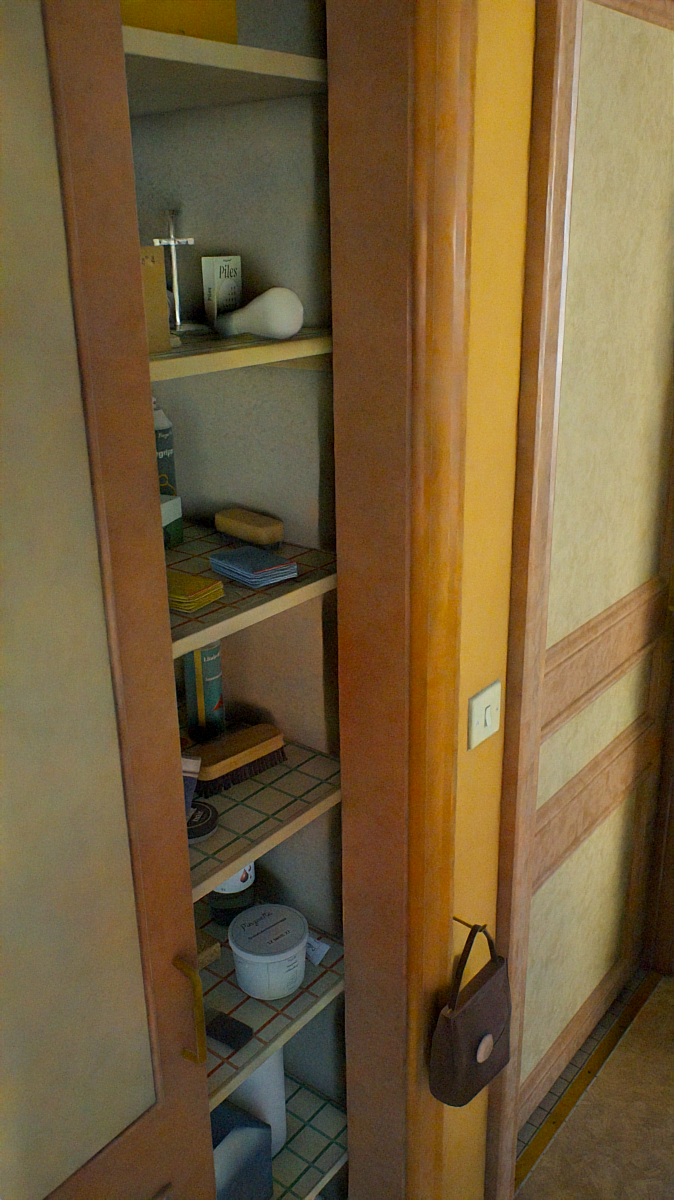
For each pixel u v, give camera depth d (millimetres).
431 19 987
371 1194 1573
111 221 778
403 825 1300
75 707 847
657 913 2474
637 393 1812
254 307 1098
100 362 797
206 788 1344
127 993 970
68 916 889
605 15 1442
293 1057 1730
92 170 756
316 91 1129
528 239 1247
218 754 1371
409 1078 1450
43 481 776
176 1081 1061
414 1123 1479
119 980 958
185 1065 1068
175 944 1015
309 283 1241
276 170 1224
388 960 1392
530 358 1290
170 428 1417
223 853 1228
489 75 1113
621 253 1642
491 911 1581
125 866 933
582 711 1914
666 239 1775
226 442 1409
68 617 822
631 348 1751
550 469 1405
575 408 1624
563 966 2121
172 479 1437
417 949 1371
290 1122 1646
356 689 1283
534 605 1408
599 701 1973
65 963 898
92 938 918
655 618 2107
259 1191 1482
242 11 1189
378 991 1424
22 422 750
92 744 870
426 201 1042
